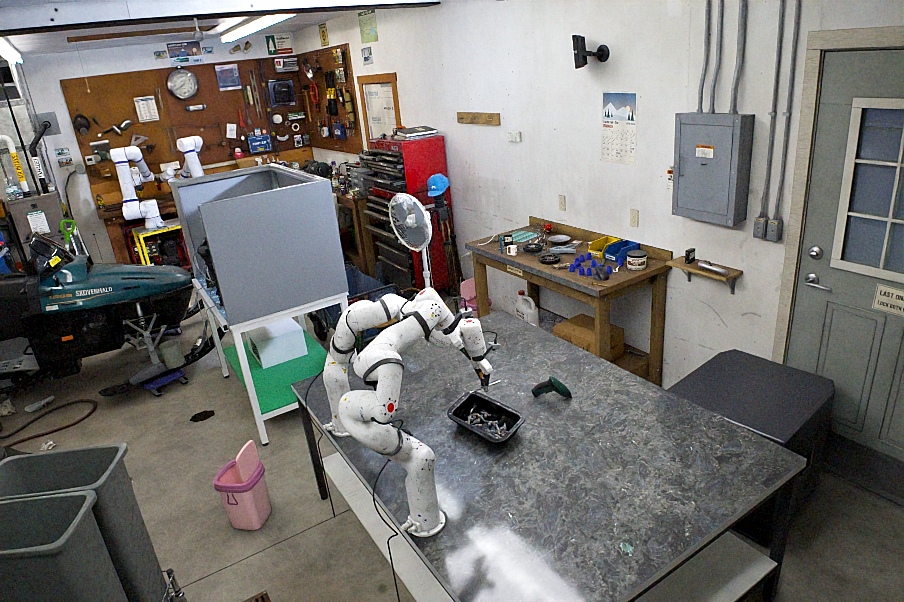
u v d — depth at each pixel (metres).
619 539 1.757
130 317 4.516
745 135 2.737
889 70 2.211
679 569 2.192
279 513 3.028
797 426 2.377
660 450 2.129
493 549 1.770
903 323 2.426
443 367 2.875
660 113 3.191
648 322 3.709
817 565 2.392
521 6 3.864
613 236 3.759
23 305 4.185
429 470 1.775
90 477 2.227
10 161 5.872
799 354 2.888
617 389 2.542
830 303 2.683
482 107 4.549
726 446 2.109
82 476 2.222
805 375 2.727
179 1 3.640
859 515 2.616
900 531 2.497
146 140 6.941
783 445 2.303
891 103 2.232
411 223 4.384
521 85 4.093
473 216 5.102
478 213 5.022
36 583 1.754
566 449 2.190
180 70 6.895
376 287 4.690
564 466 2.101
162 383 4.311
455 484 2.066
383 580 2.564
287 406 3.617
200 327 5.505
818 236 2.646
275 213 3.234
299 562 2.702
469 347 2.185
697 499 1.877
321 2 4.125
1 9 3.153
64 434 3.922
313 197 3.328
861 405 2.681
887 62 2.208
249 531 2.919
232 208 3.100
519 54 4.018
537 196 4.293
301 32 7.279
